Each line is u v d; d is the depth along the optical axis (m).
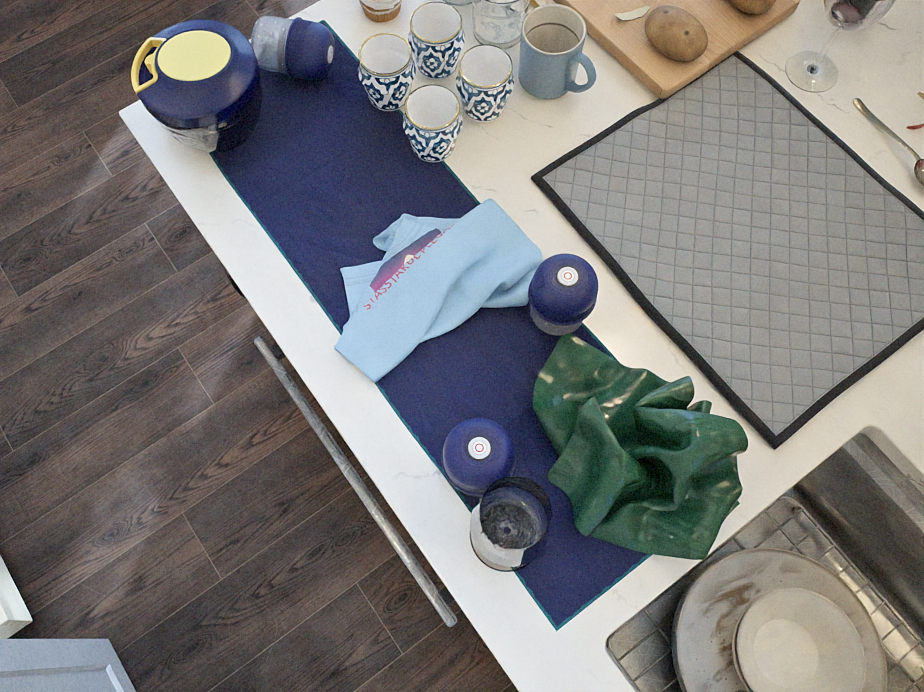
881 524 1.024
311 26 1.060
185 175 1.070
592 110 1.100
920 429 0.929
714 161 1.060
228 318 1.986
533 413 0.941
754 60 1.127
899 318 0.970
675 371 0.959
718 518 0.847
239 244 1.030
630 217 1.030
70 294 2.016
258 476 1.839
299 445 1.865
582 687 0.833
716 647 1.041
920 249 1.006
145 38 2.315
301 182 1.062
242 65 0.971
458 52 1.073
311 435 1.873
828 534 1.141
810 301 0.984
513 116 1.098
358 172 1.067
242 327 1.977
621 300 0.994
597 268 1.011
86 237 2.076
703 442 0.806
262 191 1.058
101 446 1.870
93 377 1.934
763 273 0.999
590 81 1.036
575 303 0.886
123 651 1.705
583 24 1.031
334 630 1.715
